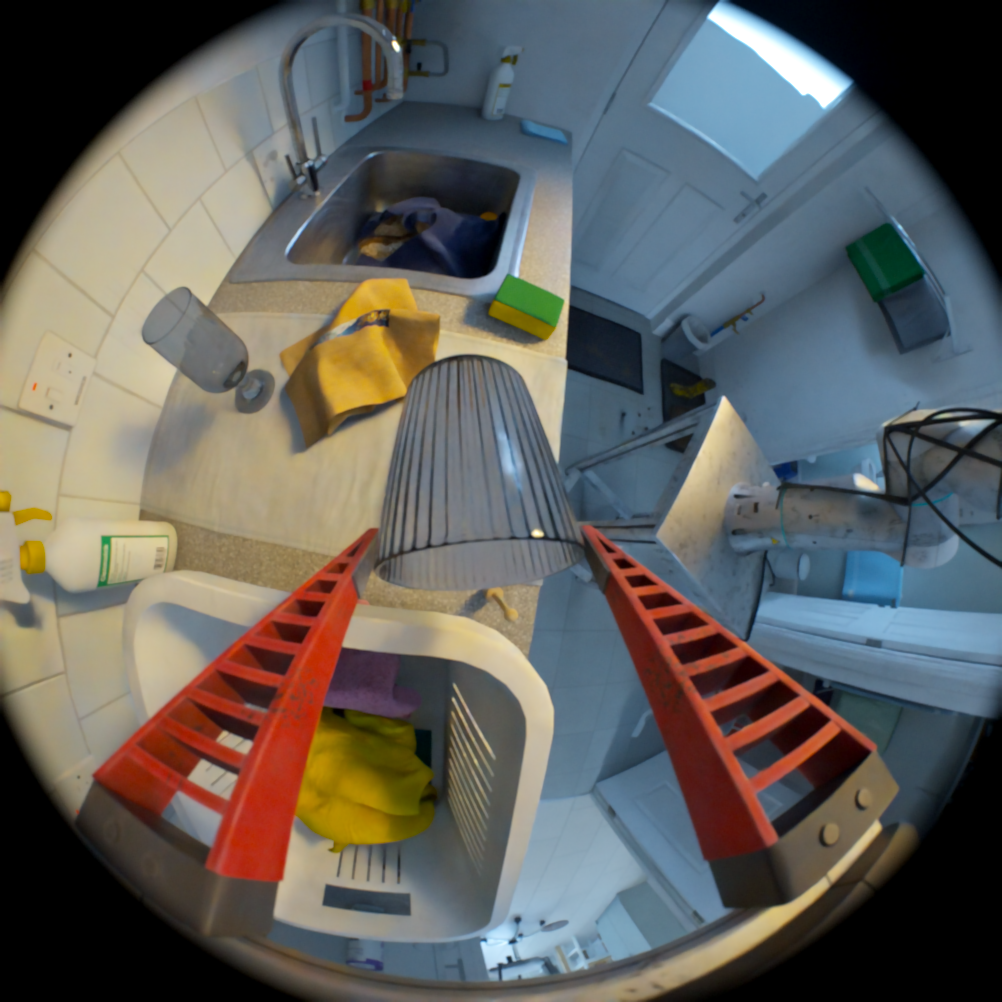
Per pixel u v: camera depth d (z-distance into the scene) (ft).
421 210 1.537
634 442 2.753
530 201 1.419
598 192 2.815
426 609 1.091
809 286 2.585
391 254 1.648
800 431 3.176
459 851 0.700
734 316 4.056
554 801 3.894
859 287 1.709
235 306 0.981
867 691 1.479
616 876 3.919
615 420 4.786
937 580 1.672
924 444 0.408
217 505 0.921
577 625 4.305
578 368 4.693
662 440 2.437
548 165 1.555
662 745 4.491
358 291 1.010
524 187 1.437
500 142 1.497
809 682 3.547
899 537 0.580
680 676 0.168
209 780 0.375
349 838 0.517
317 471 1.043
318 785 0.620
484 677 0.681
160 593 0.346
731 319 4.014
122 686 0.519
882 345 1.622
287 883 0.351
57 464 0.307
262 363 1.009
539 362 1.291
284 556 0.983
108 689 0.428
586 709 4.210
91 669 0.368
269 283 1.031
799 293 2.820
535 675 0.505
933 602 1.659
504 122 1.576
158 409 0.830
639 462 4.815
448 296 1.232
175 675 0.405
